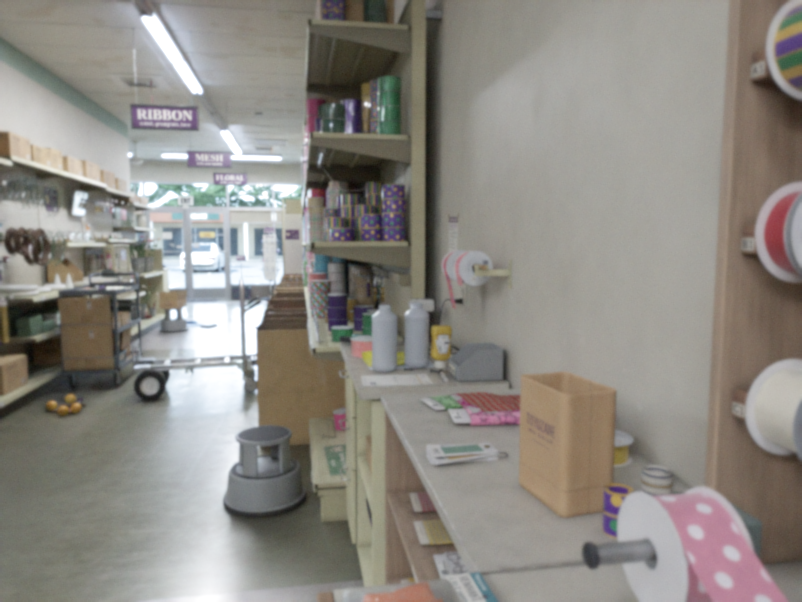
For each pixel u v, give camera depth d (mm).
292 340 3816
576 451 886
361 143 2672
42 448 3812
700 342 983
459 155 2425
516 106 1788
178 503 3005
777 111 703
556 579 730
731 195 704
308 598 2201
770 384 667
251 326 9429
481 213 2146
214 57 6054
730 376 727
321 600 687
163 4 4700
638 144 1152
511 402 1521
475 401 1499
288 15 4937
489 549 801
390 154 2699
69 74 6659
